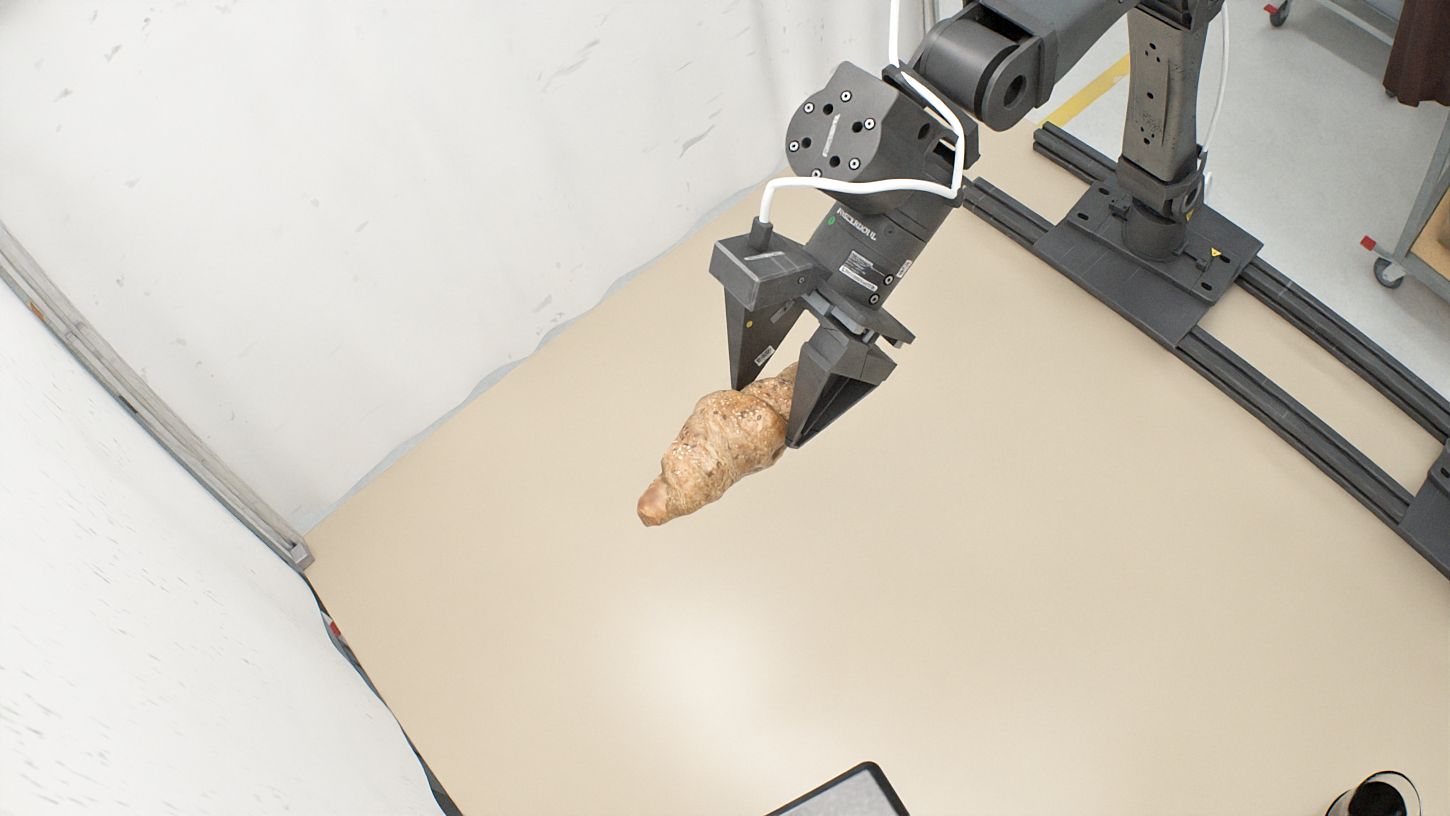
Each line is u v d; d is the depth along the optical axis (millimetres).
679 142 1096
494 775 865
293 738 638
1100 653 827
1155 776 753
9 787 265
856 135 545
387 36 783
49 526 471
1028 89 606
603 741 869
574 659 919
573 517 1004
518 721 892
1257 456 895
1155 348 986
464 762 877
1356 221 1997
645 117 1035
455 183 924
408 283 965
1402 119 2142
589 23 919
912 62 616
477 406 1102
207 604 645
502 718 896
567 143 995
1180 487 897
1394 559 800
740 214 1189
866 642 879
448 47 836
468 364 1092
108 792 337
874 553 925
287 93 755
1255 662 786
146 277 762
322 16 738
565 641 931
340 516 1054
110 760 363
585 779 851
